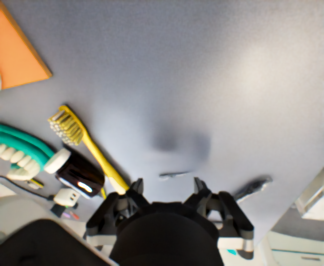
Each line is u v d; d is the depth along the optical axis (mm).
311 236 921
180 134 181
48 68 155
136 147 213
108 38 125
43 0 116
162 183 266
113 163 252
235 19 102
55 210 391
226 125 160
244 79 126
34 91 180
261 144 168
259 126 153
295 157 171
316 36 100
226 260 1664
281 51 109
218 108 149
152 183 272
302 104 131
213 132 170
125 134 199
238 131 162
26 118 217
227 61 120
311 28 98
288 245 1089
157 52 125
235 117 152
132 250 74
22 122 225
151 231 82
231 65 121
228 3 98
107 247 959
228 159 194
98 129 203
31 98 188
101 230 129
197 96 145
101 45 130
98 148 232
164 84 143
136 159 232
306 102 129
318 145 155
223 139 174
